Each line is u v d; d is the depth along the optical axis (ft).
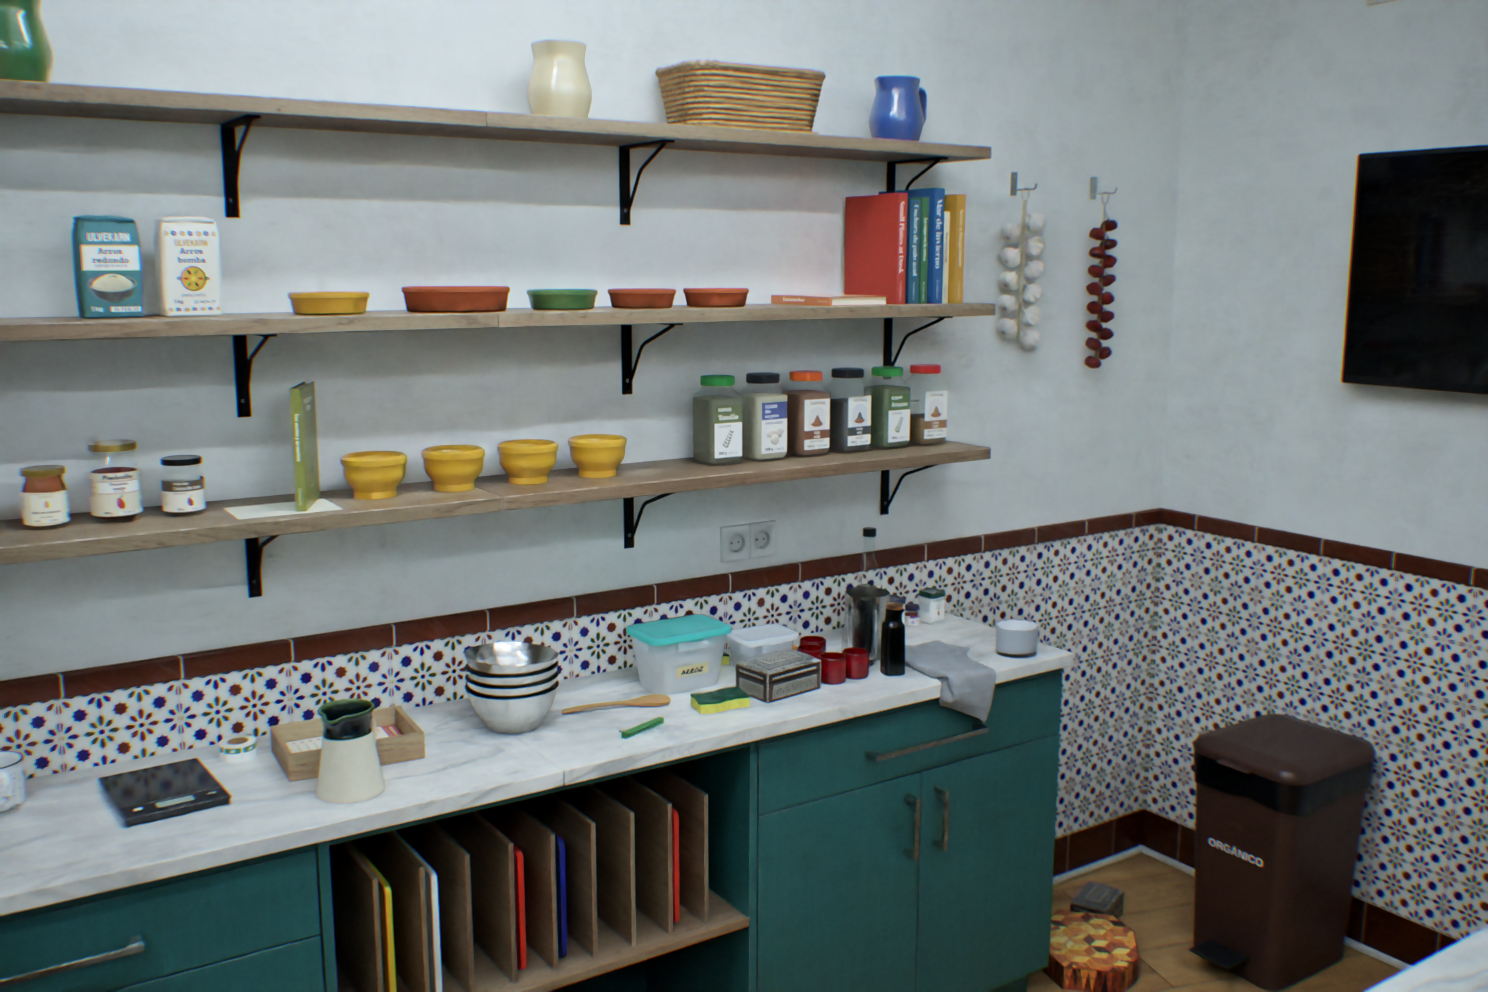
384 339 8.351
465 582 8.894
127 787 7.258
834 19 9.911
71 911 6.353
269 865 6.871
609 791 9.030
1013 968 10.288
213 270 7.297
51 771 7.591
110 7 7.227
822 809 8.948
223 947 6.795
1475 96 9.989
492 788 7.453
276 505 7.745
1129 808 13.201
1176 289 12.456
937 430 10.394
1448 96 10.160
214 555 7.956
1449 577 10.459
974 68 10.741
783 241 9.938
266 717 8.247
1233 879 10.909
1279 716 11.550
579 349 9.121
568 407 9.137
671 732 8.323
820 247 10.136
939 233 9.857
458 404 8.688
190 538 7.081
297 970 7.035
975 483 11.404
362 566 8.480
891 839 9.350
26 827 6.859
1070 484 12.076
